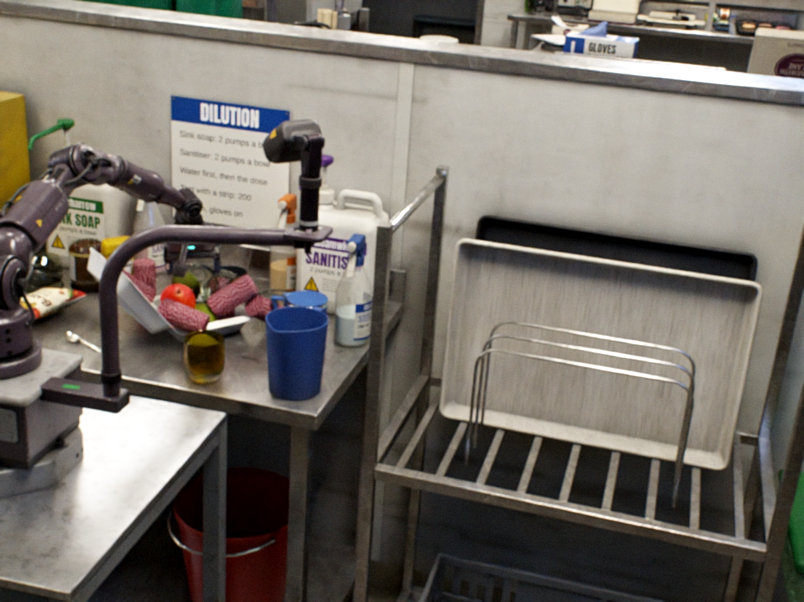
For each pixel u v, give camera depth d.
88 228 2.494
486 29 8.415
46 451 1.673
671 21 7.364
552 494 2.582
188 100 2.481
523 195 2.344
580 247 2.338
